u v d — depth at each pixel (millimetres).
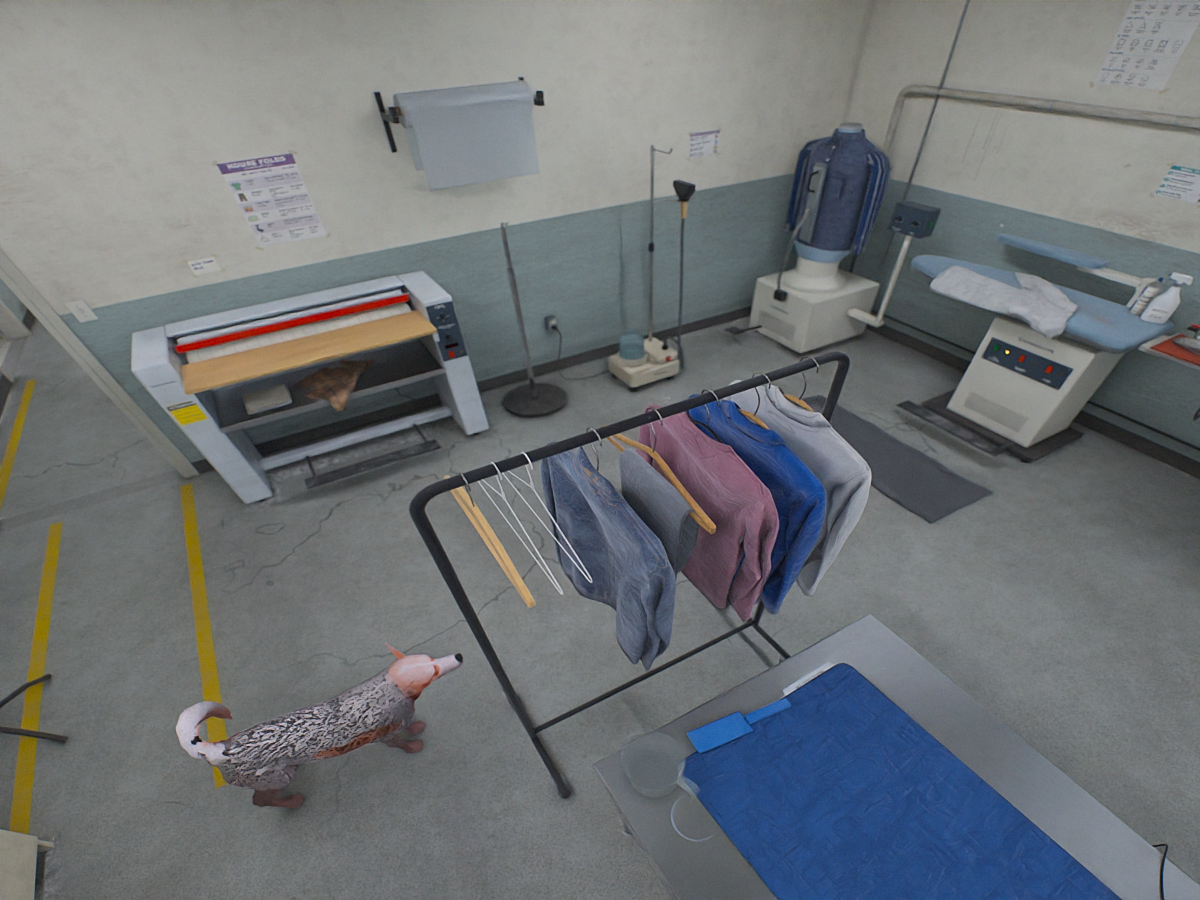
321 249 2813
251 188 2505
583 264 3576
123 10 1957
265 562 2768
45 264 2339
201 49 2124
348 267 2932
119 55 2030
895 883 1038
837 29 3278
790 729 1273
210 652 2387
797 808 1146
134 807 1915
